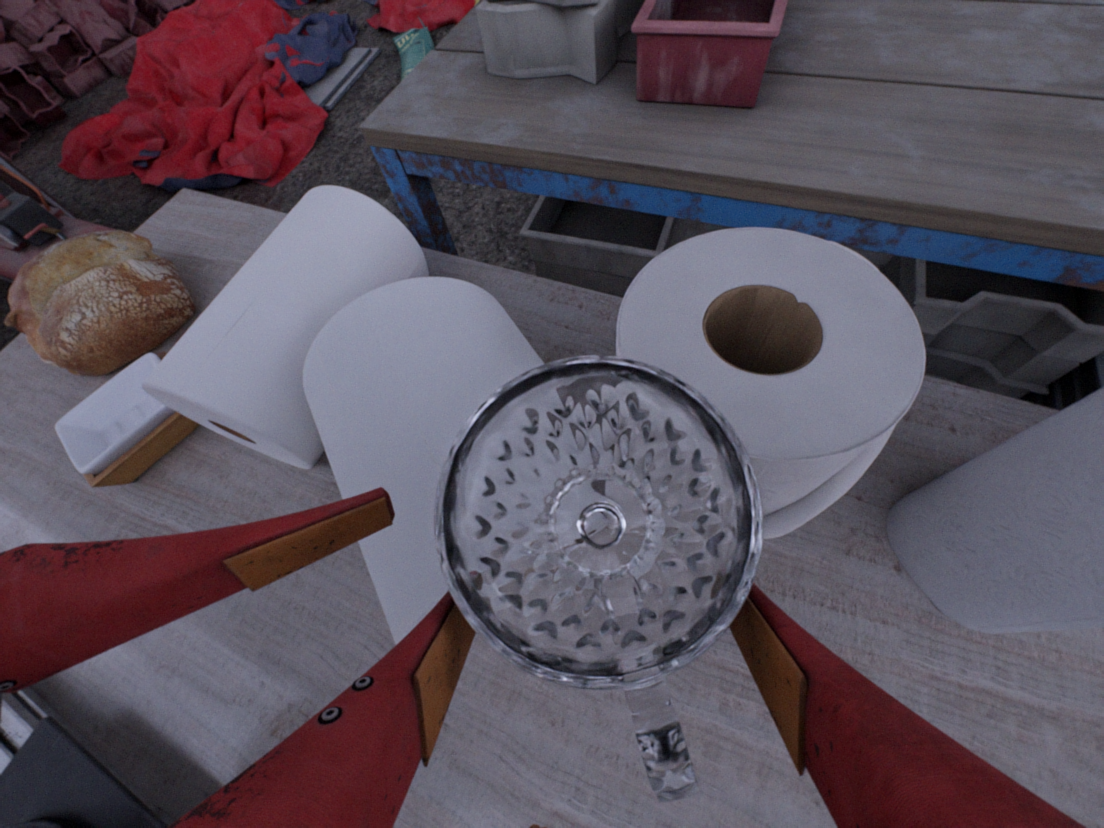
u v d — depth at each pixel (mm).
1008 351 598
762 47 371
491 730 321
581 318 485
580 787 300
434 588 214
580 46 448
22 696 362
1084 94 369
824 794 72
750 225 410
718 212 412
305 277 370
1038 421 373
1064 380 595
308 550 122
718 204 405
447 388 258
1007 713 289
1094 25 411
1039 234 323
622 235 750
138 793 325
